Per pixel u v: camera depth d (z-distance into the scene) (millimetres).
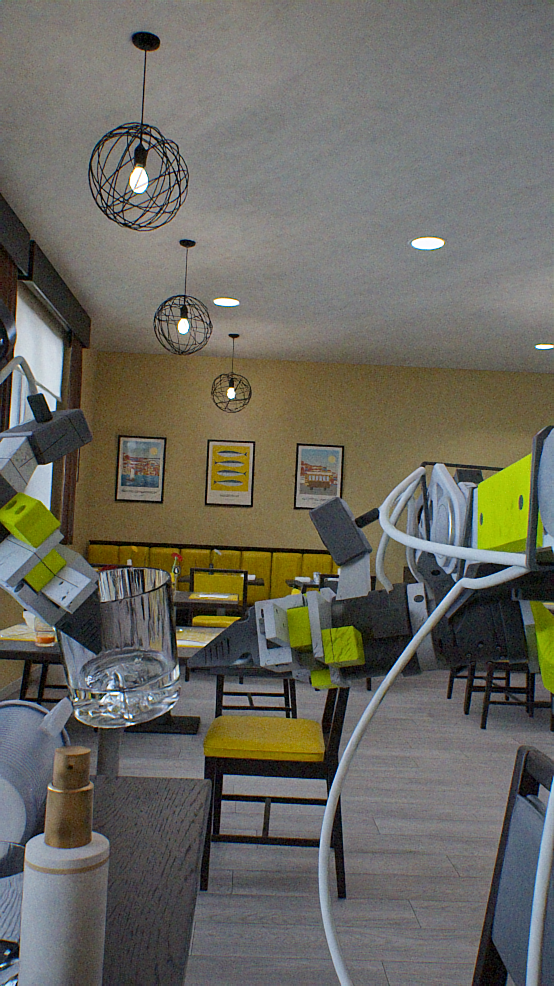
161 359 7990
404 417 8030
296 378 8019
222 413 7980
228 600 4618
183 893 821
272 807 3394
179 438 7955
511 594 507
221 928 2328
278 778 3809
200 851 939
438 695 6097
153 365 7985
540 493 310
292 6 2695
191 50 2964
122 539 7888
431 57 2943
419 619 522
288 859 2850
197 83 3178
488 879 2753
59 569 472
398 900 2561
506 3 2634
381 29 2795
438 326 6549
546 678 505
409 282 5481
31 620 2770
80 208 4463
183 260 5236
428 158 3712
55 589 458
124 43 2939
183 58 3016
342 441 7999
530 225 4429
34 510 456
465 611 517
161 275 5560
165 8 2733
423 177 3907
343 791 3653
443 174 3866
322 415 8007
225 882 2638
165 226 4671
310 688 6157
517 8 2656
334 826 2562
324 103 3284
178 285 5766
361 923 2395
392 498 468
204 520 7920
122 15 2780
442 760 4254
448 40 2840
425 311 6144
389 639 526
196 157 3801
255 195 4195
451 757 4323
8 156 3874
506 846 1005
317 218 4459
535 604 516
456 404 8051
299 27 2804
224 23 2799
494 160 3704
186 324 4864
